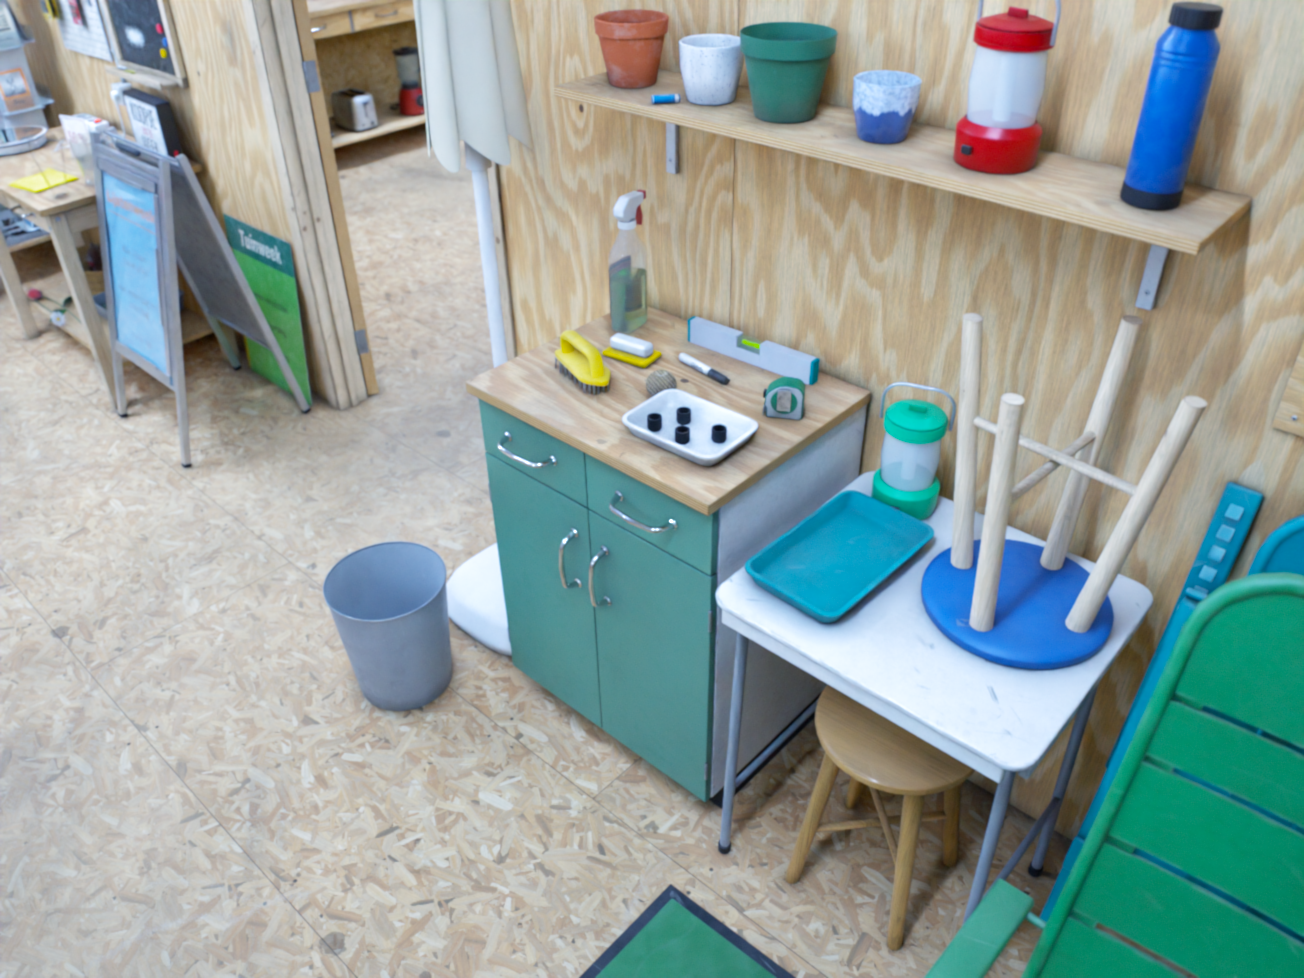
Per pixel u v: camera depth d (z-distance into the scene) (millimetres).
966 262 1675
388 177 5617
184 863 2077
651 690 2040
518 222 2431
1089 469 1420
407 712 2415
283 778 2257
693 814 2168
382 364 3833
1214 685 1095
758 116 1631
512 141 2315
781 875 2044
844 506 1832
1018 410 1274
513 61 1919
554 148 2231
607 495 1842
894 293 1799
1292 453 1447
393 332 4050
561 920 1969
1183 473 1577
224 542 2959
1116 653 1541
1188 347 1485
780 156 1834
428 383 3708
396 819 2166
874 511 1810
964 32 1505
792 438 1782
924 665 1524
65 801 2205
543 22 2083
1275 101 1267
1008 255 1618
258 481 3213
